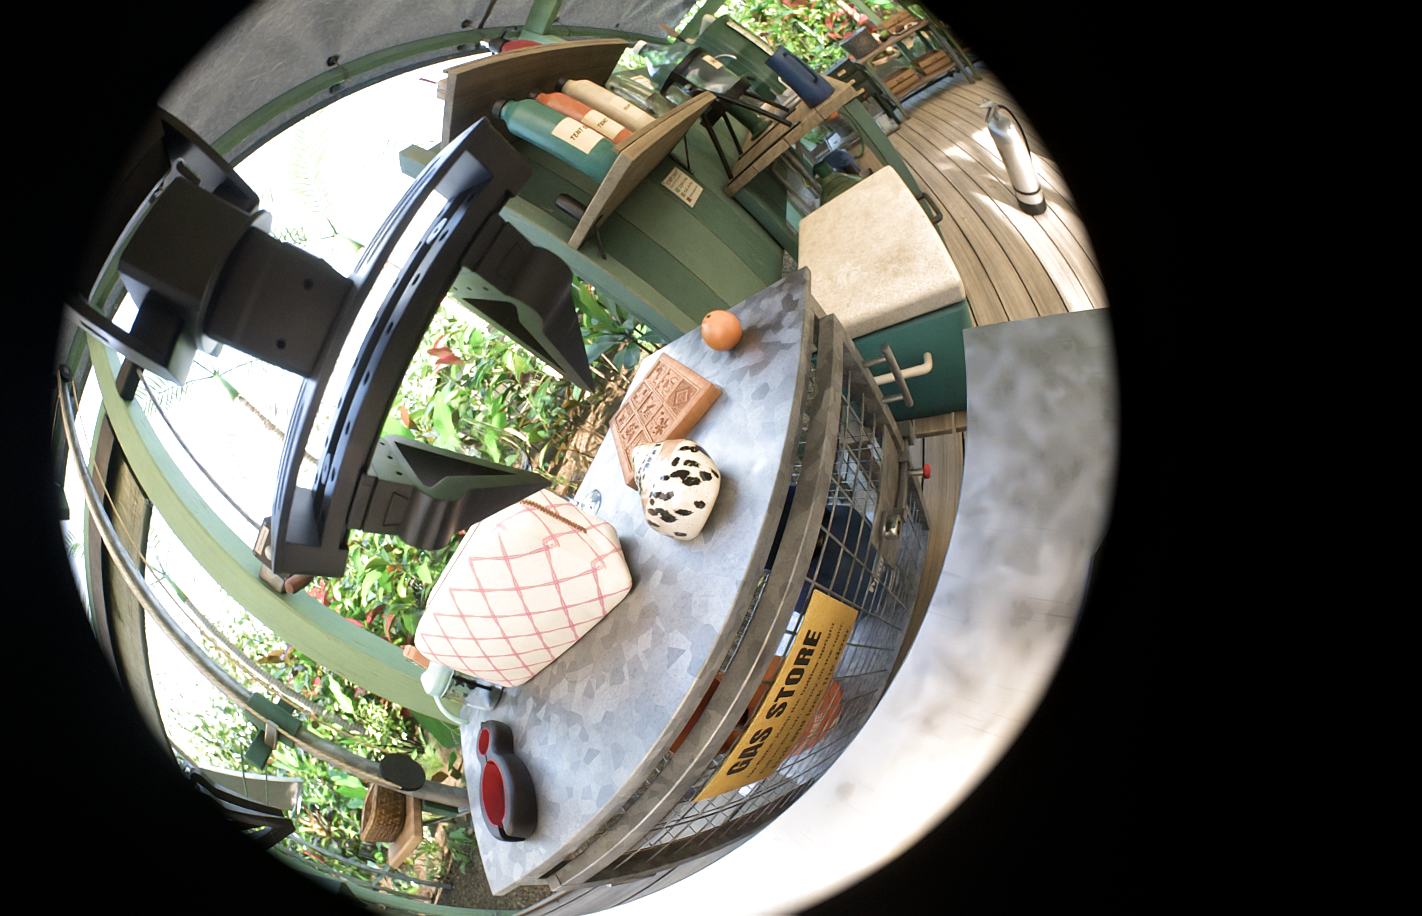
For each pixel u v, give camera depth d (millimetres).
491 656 267
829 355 257
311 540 66
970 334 134
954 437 511
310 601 398
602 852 93
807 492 214
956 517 112
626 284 554
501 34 402
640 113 427
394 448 105
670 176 745
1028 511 53
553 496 310
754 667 162
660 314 576
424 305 73
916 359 364
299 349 56
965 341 139
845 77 860
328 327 60
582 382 144
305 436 51
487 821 126
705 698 446
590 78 537
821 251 553
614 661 224
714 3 941
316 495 82
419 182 66
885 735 66
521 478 139
